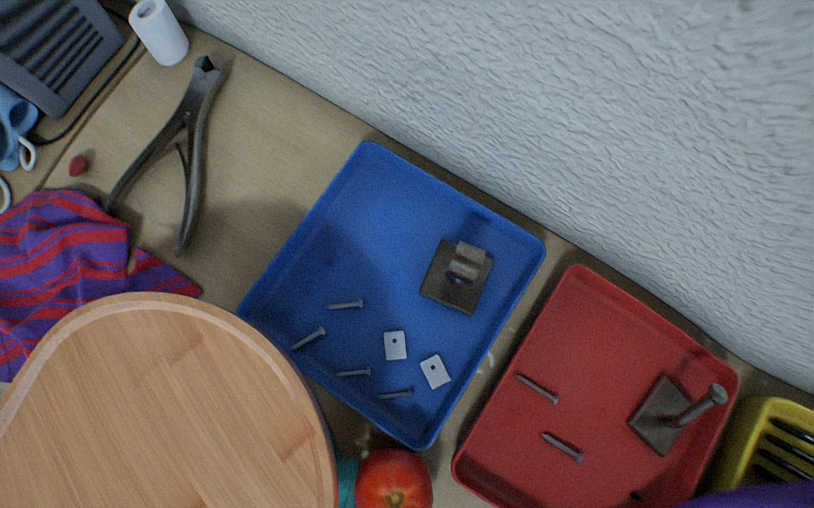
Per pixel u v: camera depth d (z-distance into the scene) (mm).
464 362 381
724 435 353
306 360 386
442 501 357
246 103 461
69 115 498
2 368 399
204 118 449
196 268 419
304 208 429
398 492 312
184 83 472
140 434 260
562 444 356
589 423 364
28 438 261
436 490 360
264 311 402
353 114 453
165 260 422
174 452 257
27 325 374
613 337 381
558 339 383
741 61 162
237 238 424
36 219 407
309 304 401
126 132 461
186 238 411
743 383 363
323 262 411
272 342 269
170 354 272
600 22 193
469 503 356
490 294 396
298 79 460
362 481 321
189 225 412
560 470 355
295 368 267
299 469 252
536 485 353
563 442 361
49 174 486
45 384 270
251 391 264
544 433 364
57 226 418
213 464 254
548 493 351
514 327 390
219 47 482
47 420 264
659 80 197
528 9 215
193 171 424
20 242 414
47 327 388
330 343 392
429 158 435
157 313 279
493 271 401
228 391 265
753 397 348
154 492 250
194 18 474
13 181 481
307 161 441
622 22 183
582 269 375
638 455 353
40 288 416
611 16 185
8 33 392
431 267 392
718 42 160
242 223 428
